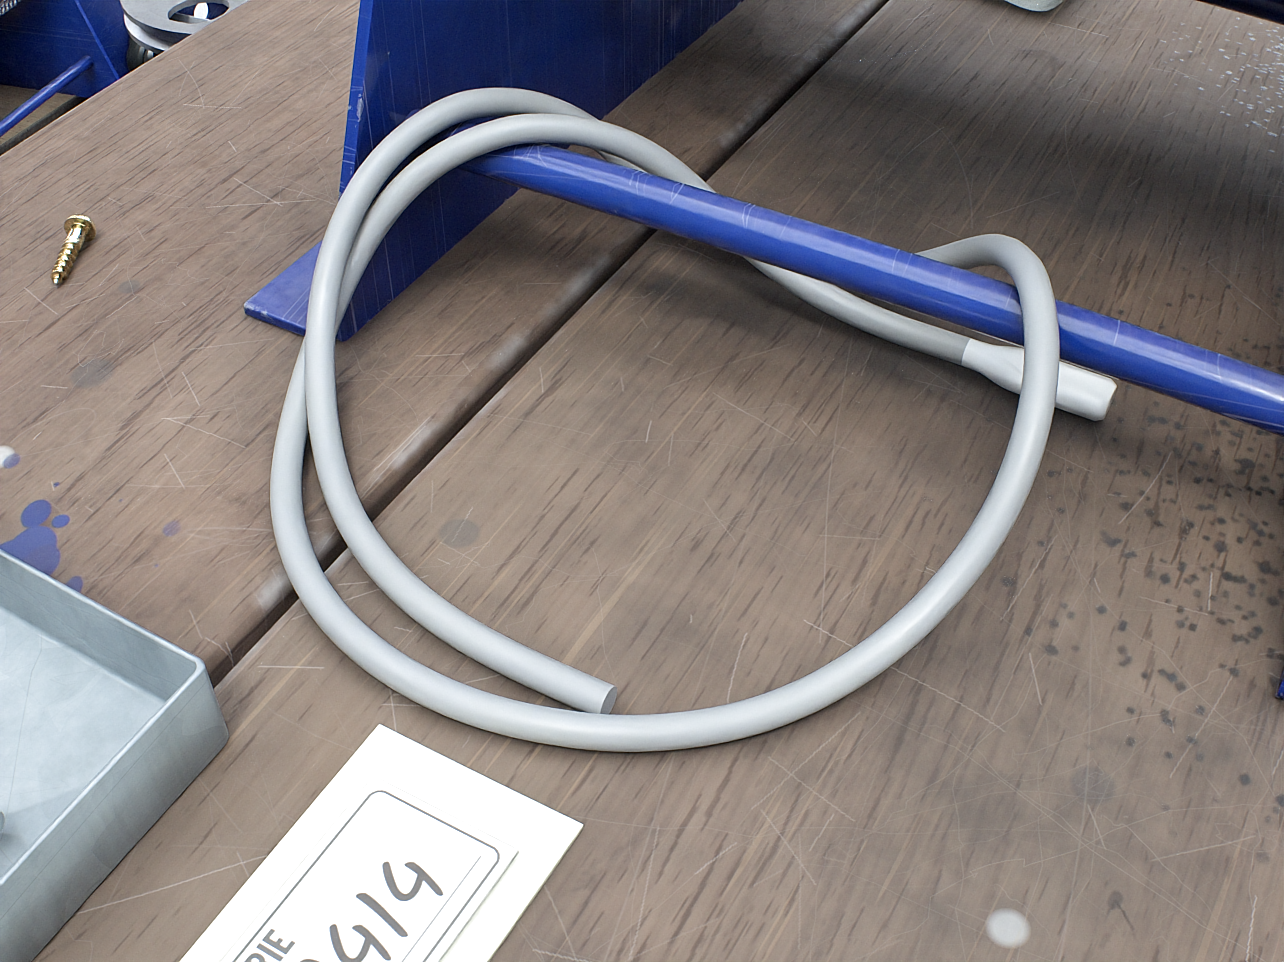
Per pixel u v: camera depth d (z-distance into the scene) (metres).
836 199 0.446
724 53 0.517
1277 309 0.408
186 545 0.339
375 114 0.370
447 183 0.412
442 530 0.343
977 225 0.437
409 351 0.392
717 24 0.535
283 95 0.498
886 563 0.335
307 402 0.357
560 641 0.319
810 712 0.298
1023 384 0.304
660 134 0.475
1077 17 0.546
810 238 0.340
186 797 0.288
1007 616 0.324
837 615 0.324
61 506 0.349
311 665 0.313
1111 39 0.532
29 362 0.390
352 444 0.365
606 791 0.290
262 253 0.426
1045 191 0.452
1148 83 0.507
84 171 0.464
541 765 0.295
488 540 0.341
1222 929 0.265
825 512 0.347
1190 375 0.308
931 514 0.347
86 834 0.262
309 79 0.506
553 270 0.419
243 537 0.341
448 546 0.339
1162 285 0.416
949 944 0.265
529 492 0.352
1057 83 0.505
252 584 0.330
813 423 0.371
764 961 0.263
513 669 0.304
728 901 0.272
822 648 0.317
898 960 0.263
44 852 0.252
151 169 0.463
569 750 0.298
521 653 0.305
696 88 0.498
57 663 0.311
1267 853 0.277
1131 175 0.460
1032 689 0.308
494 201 0.439
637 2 0.474
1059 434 0.368
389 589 0.321
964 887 0.274
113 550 0.338
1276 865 0.275
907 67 0.511
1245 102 0.500
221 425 0.370
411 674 0.301
